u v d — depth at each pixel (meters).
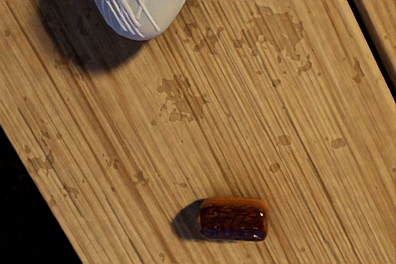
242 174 0.145
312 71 0.130
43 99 0.157
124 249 0.166
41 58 0.153
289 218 0.145
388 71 0.127
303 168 0.139
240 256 0.153
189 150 0.148
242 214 0.136
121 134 0.153
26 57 0.155
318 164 0.137
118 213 0.162
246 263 0.153
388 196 0.134
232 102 0.139
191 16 0.136
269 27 0.130
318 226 0.143
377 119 0.129
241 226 0.137
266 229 0.137
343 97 0.130
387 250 0.139
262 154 0.141
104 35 0.145
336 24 0.125
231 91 0.139
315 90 0.132
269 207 0.146
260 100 0.137
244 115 0.139
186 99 0.143
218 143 0.144
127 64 0.145
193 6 0.135
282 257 0.149
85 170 0.161
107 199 0.162
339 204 0.139
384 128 0.129
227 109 0.140
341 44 0.126
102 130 0.154
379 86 0.127
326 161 0.137
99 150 0.157
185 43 0.138
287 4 0.127
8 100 0.161
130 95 0.148
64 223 0.170
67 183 0.164
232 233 0.139
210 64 0.138
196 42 0.137
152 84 0.145
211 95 0.141
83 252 0.171
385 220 0.137
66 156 0.161
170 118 0.146
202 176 0.149
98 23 0.144
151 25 0.117
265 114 0.138
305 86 0.132
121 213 0.162
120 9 0.113
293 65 0.131
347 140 0.133
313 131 0.135
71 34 0.148
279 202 0.144
